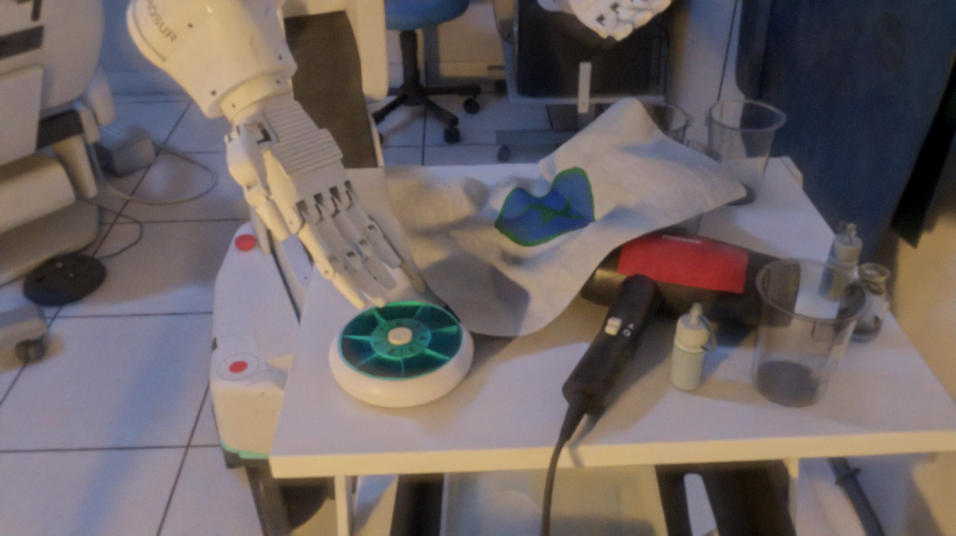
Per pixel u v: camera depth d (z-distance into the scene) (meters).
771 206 0.863
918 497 1.205
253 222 1.598
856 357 0.664
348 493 0.964
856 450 0.603
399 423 0.610
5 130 1.852
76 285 2.077
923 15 0.982
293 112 0.636
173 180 2.608
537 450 0.589
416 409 0.622
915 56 1.005
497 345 0.682
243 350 1.332
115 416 1.742
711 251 0.666
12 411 1.756
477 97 3.123
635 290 0.657
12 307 2.064
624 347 0.621
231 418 1.297
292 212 0.608
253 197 0.557
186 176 2.629
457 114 2.996
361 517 0.993
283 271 1.544
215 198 2.509
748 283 0.654
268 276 1.504
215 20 0.589
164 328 1.988
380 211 0.863
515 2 2.317
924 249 1.173
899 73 1.045
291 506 1.451
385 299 0.634
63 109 2.047
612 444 0.590
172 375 1.848
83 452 1.657
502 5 3.073
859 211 1.169
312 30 1.225
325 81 1.238
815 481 1.552
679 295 0.665
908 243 1.113
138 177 2.629
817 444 0.597
